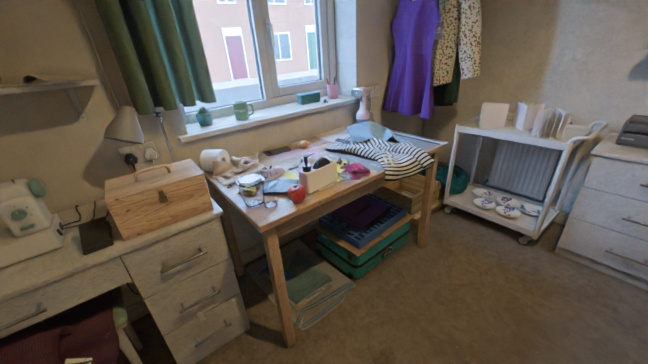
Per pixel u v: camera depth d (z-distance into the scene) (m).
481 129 1.771
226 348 1.342
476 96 2.186
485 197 2.144
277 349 1.319
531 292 1.502
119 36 0.976
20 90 0.860
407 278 1.653
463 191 2.228
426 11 1.649
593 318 1.344
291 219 1.072
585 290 1.489
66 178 1.153
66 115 1.089
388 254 1.786
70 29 1.018
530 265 1.674
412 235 2.010
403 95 1.939
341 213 1.738
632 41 1.478
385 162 1.295
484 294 1.513
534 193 2.027
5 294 0.756
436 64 1.817
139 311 1.522
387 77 2.131
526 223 1.840
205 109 1.481
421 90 1.890
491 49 2.000
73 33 1.026
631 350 1.201
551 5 1.678
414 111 1.930
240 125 1.492
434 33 1.641
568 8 1.625
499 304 1.450
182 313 1.128
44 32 0.982
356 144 1.589
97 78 1.011
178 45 1.095
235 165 1.395
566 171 1.890
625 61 1.520
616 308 1.383
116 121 1.031
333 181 1.191
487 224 2.062
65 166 1.138
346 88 2.049
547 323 1.338
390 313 1.449
